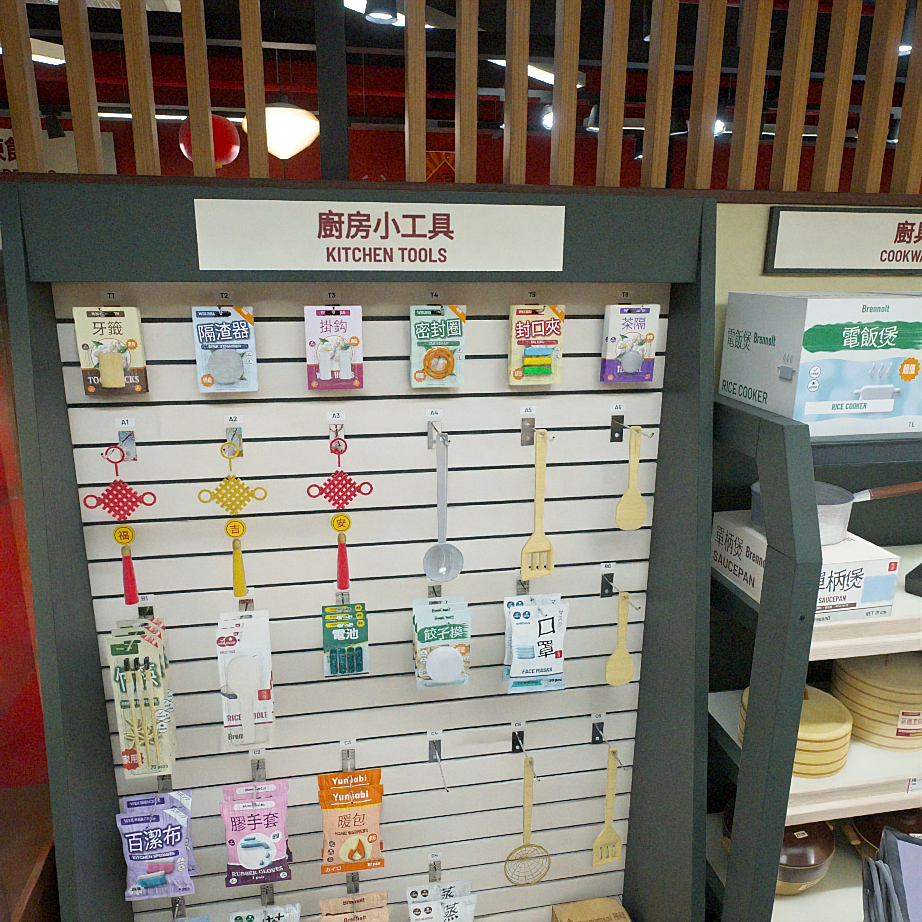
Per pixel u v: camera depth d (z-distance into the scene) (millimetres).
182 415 1399
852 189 1609
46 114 4192
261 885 1694
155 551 1456
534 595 1546
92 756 1419
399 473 1513
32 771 1537
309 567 1521
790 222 1525
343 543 1416
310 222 1257
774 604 1291
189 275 1245
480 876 1801
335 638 1441
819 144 1563
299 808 1662
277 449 1448
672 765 1590
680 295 1469
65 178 1282
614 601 1672
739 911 1445
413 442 1493
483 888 1812
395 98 5935
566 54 1394
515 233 1324
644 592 1687
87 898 1357
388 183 1379
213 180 1325
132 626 1433
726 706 1727
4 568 1422
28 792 1524
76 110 1275
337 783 1577
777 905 1611
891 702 1549
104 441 1386
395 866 1749
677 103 3879
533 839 1801
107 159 5671
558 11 1404
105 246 1211
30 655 1474
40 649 1250
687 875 1543
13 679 1480
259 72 1310
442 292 1427
